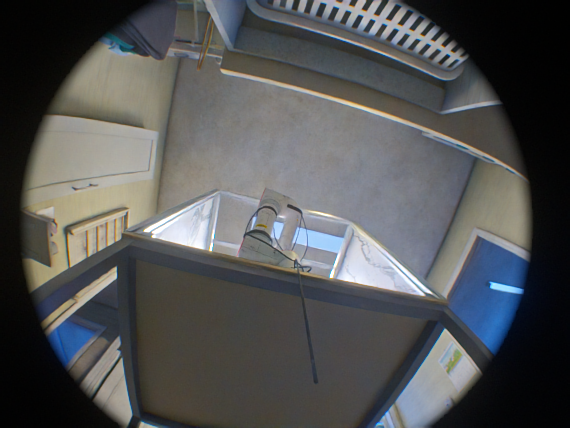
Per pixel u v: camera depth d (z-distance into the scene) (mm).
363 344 729
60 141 888
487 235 1818
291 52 580
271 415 849
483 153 664
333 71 592
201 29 1266
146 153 1674
